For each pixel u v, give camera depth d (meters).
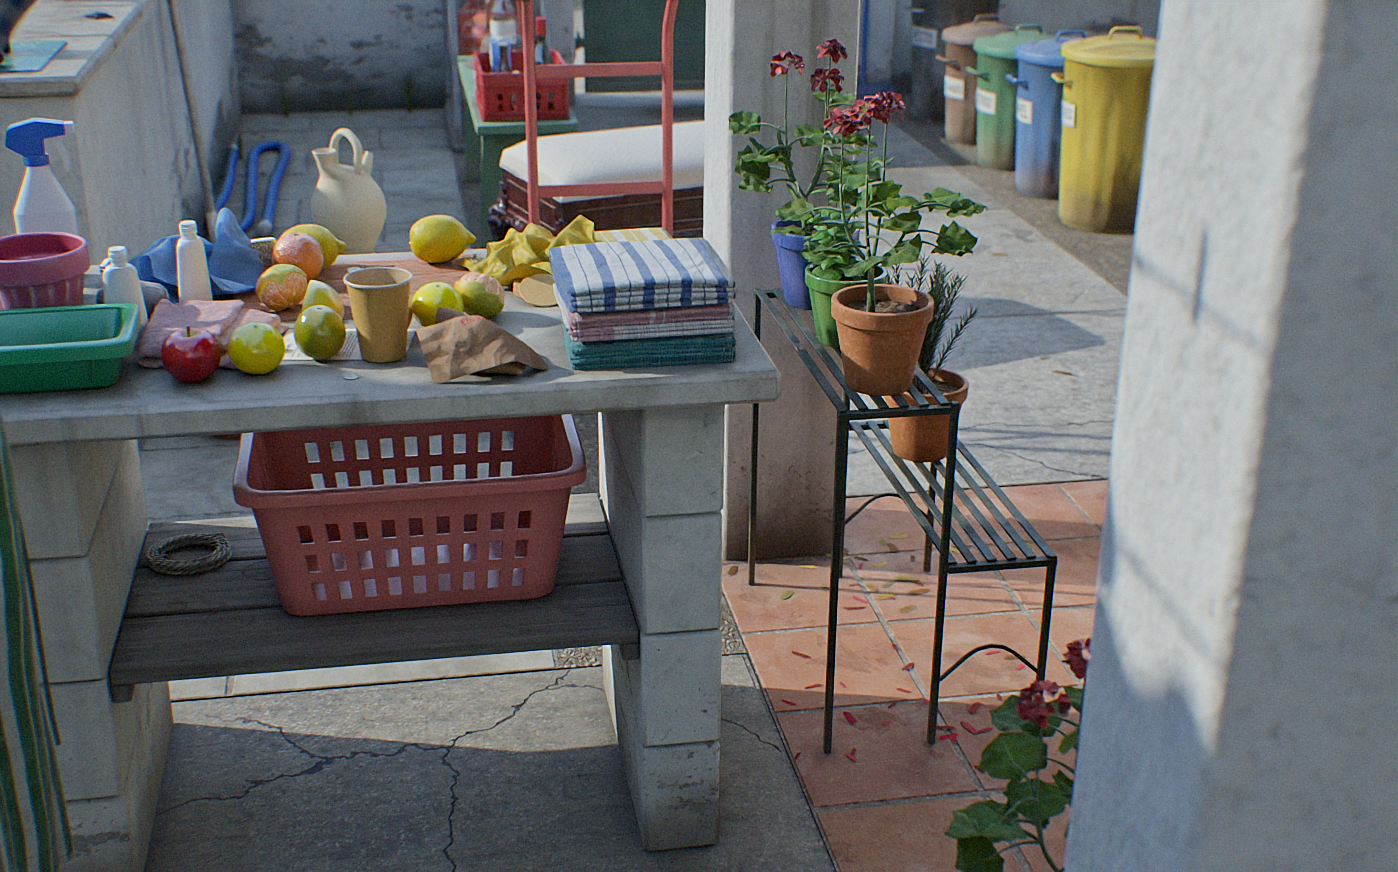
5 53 3.799
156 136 4.808
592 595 2.535
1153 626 1.448
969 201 2.613
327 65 7.543
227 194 6.128
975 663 3.119
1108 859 1.576
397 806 2.690
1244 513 1.286
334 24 7.481
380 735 2.880
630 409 2.219
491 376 2.207
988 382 4.479
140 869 2.493
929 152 6.954
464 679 3.052
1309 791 1.401
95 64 3.784
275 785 2.741
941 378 3.167
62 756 2.340
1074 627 3.248
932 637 3.208
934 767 2.803
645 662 2.449
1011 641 3.196
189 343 2.138
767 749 2.849
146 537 2.710
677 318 2.233
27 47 3.873
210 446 4.043
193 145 5.682
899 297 2.703
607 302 2.195
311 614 2.460
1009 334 4.840
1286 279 1.211
